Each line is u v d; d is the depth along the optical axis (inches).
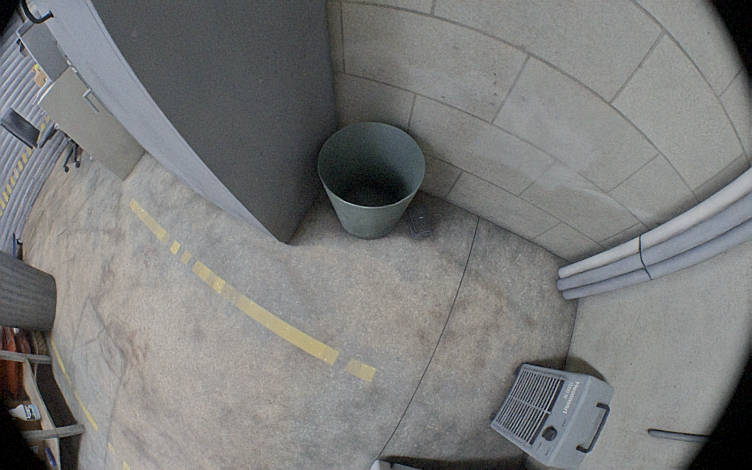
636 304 15.09
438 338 25.70
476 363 24.15
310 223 31.70
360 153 27.98
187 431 17.81
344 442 19.88
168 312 25.19
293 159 23.12
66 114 15.89
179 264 28.36
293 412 21.34
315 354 24.69
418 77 18.54
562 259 29.79
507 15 10.20
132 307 24.60
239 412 20.56
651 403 6.33
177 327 24.47
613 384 12.76
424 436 20.20
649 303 13.05
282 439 19.52
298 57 15.94
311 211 32.45
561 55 10.26
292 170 23.90
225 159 14.28
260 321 25.99
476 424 20.47
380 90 21.76
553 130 15.66
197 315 25.56
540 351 24.11
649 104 7.64
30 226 27.61
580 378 12.89
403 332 26.07
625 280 16.20
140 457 12.79
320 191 33.80
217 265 28.71
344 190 32.37
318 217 32.10
